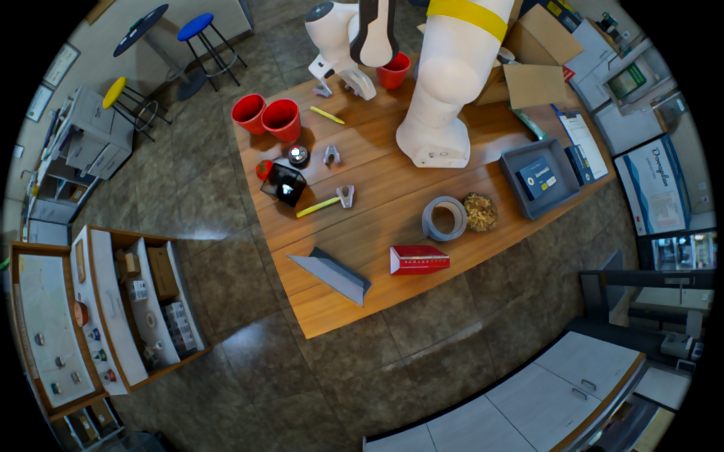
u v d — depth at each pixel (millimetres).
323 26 307
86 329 595
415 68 565
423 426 1242
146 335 1056
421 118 432
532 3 1201
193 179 1522
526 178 545
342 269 560
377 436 1340
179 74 1295
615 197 1431
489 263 1429
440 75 231
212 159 1525
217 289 1457
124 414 1377
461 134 499
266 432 1374
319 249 564
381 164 585
